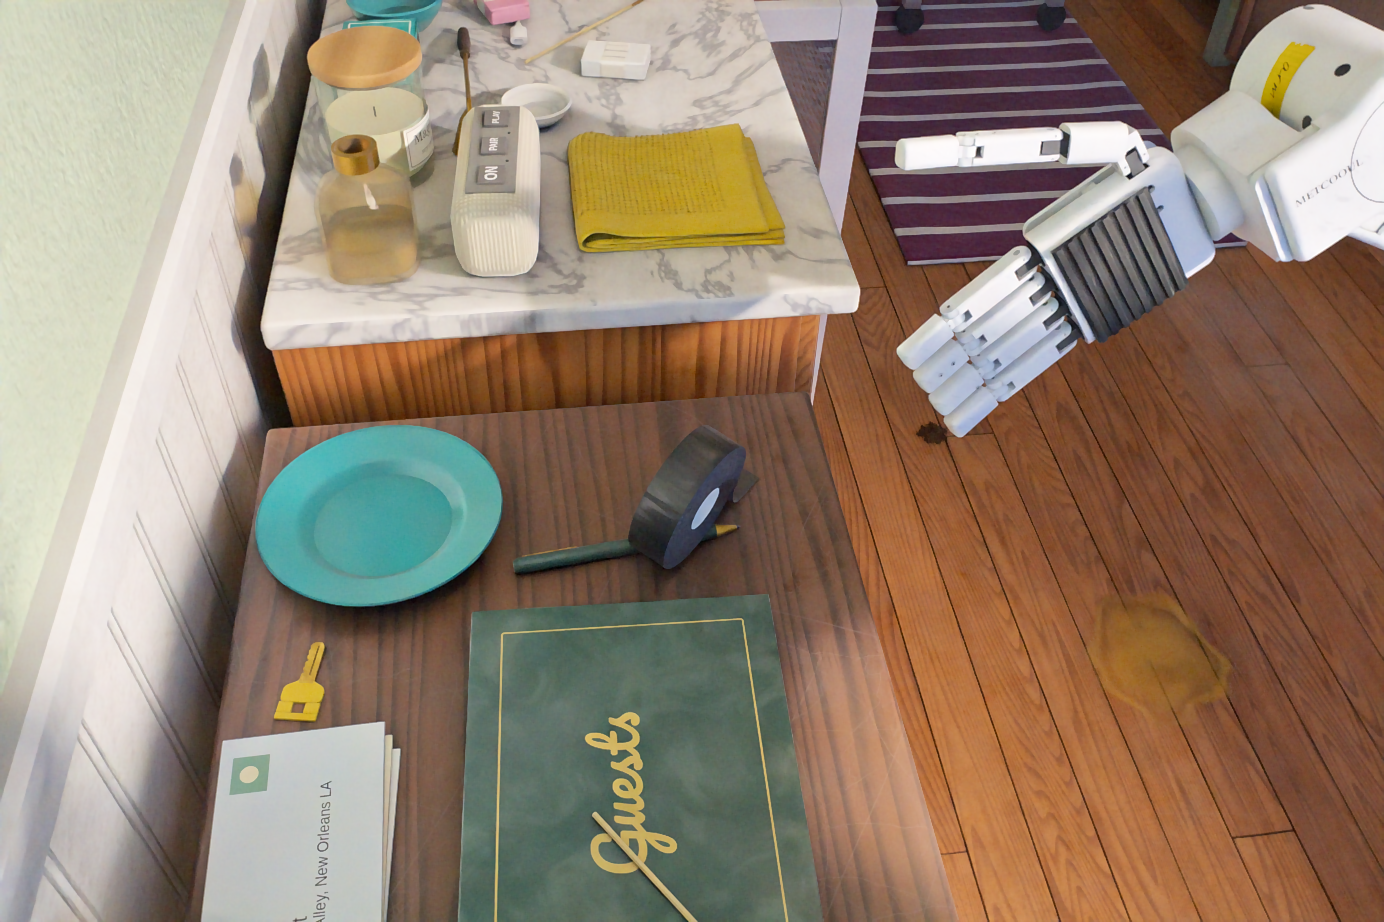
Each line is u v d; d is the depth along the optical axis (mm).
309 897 583
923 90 2798
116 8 657
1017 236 2382
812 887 578
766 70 1090
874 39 2975
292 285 852
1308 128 585
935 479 1920
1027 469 1940
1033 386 2082
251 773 629
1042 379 2096
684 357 907
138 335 626
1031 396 2064
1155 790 1536
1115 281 645
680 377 920
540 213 899
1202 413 2042
